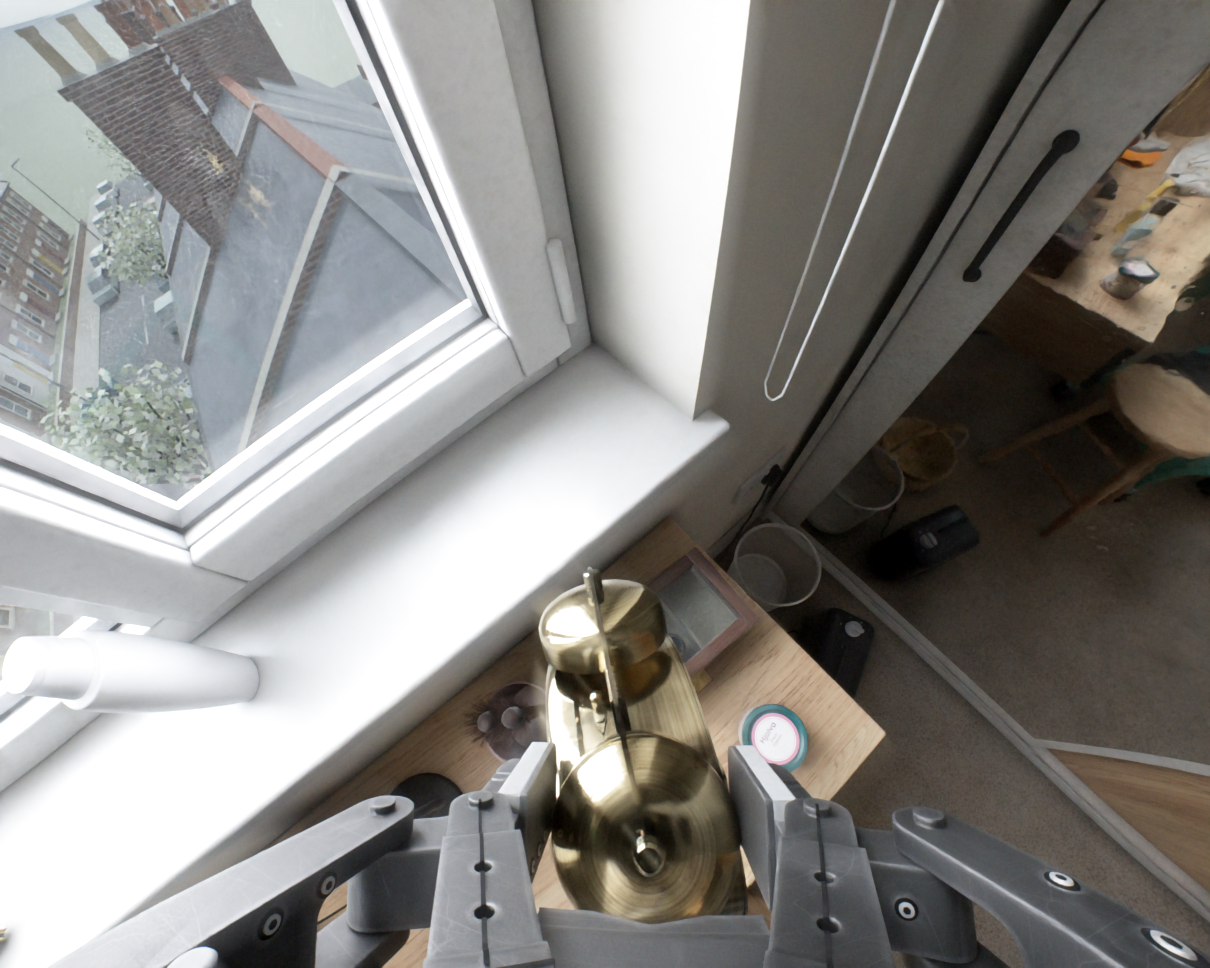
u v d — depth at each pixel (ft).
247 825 0.988
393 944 0.208
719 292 0.906
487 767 1.586
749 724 1.395
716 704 1.584
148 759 1.067
